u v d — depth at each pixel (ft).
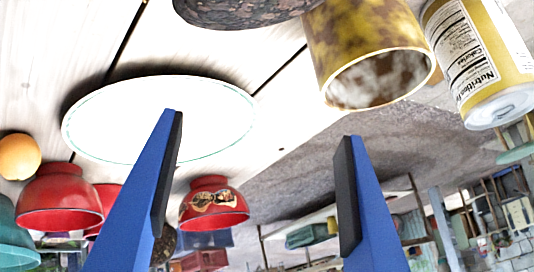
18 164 1.192
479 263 25.518
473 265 25.863
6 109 1.124
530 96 0.956
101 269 0.225
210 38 1.058
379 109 7.800
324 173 11.107
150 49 1.044
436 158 12.212
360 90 1.056
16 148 1.191
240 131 1.523
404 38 0.801
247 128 1.501
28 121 1.219
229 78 1.261
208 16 0.619
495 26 0.939
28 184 1.447
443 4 1.023
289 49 1.180
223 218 2.240
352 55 0.809
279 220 15.955
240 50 1.136
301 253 29.533
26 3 0.779
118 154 1.505
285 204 13.580
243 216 2.172
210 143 1.593
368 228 0.287
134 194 0.269
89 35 0.933
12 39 0.866
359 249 0.295
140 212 0.260
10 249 1.520
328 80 0.859
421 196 17.928
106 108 1.211
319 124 1.735
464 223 25.222
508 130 10.748
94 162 1.633
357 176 0.325
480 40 0.941
